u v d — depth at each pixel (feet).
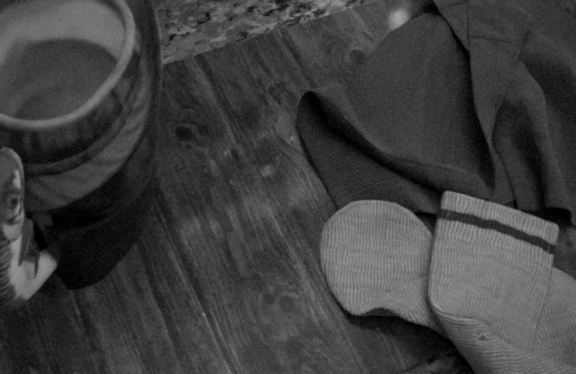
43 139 0.877
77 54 1.086
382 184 1.342
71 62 1.105
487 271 1.245
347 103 1.366
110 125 0.929
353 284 1.260
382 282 1.267
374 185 1.347
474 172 1.398
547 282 1.277
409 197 1.329
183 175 1.349
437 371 1.218
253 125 1.421
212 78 1.469
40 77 1.115
